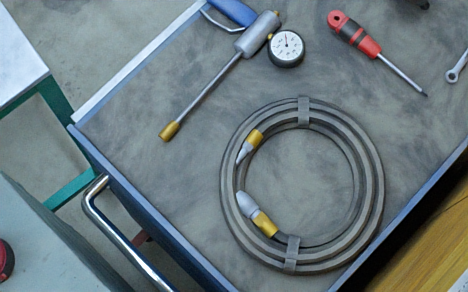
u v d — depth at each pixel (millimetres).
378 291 1063
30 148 2051
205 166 1160
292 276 1120
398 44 1212
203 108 1183
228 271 1121
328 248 1099
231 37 1212
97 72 2107
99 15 2150
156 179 1155
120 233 1199
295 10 1225
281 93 1190
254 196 1149
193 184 1153
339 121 1150
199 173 1157
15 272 1077
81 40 2131
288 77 1196
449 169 1820
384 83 1195
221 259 1125
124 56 2119
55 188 2025
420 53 1209
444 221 1053
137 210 1363
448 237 884
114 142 1168
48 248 1087
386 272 1181
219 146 1168
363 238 1107
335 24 1194
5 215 1098
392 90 1193
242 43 1177
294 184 1154
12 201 1104
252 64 1201
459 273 636
